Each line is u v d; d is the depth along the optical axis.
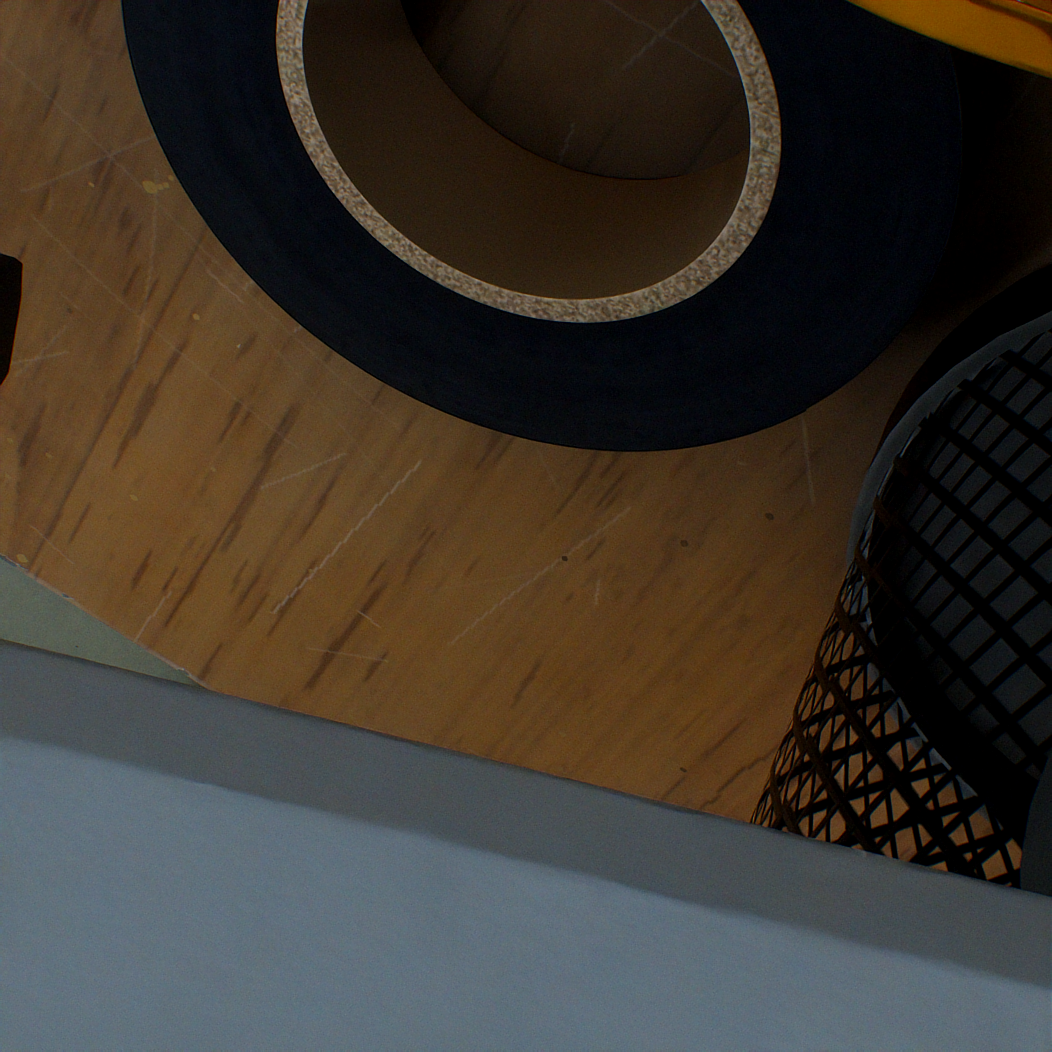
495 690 0.266
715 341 0.196
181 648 0.282
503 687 0.266
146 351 0.250
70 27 0.224
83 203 0.239
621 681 0.258
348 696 0.277
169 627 0.280
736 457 0.230
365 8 0.202
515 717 0.268
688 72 0.202
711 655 0.250
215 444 0.256
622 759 0.267
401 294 0.205
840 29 0.172
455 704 0.271
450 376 0.209
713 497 0.234
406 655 0.268
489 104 0.212
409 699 0.273
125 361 0.252
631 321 0.198
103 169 0.235
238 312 0.241
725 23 0.175
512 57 0.208
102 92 0.228
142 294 0.244
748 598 0.242
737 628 0.246
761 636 0.245
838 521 0.231
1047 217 0.199
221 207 0.206
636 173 0.211
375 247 0.202
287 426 0.250
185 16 0.193
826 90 0.176
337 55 0.198
